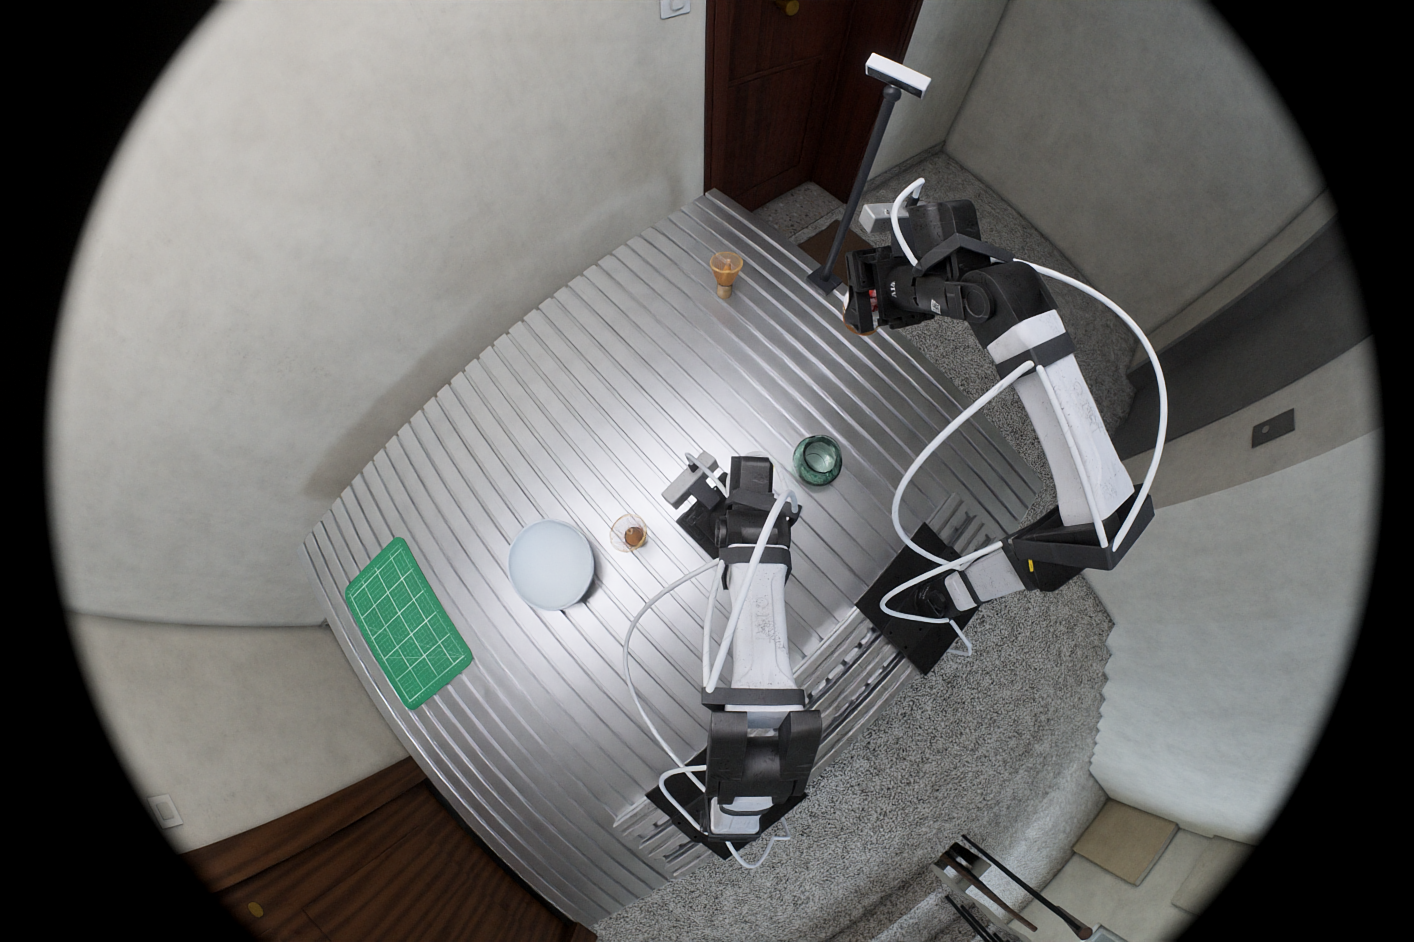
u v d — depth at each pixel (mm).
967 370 1757
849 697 647
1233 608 747
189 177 219
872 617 680
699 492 618
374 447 1011
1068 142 1496
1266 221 690
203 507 565
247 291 446
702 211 967
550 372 839
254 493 707
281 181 378
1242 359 873
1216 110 605
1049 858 2139
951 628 674
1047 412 308
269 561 865
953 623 591
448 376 1073
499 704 660
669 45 705
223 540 665
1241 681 726
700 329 872
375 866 673
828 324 884
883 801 1258
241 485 657
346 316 682
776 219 1961
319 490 916
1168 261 1408
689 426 814
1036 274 310
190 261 305
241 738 574
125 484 321
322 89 321
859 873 1157
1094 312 1921
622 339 874
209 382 461
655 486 782
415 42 376
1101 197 1556
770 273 917
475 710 653
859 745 1330
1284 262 597
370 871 639
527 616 710
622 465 803
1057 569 317
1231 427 767
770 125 1486
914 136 1857
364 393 862
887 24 1054
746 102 1293
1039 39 1150
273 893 284
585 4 508
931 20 1045
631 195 1059
